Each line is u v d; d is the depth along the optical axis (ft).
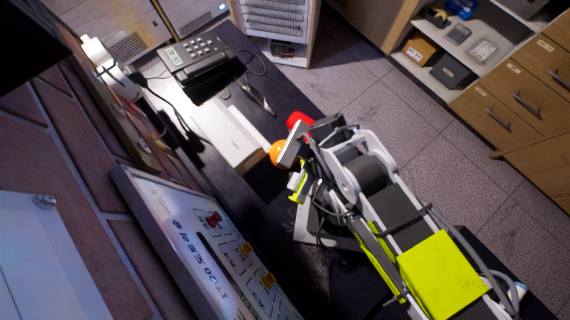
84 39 1.722
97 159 0.754
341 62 5.825
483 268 0.782
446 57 4.682
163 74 2.299
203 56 2.193
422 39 5.038
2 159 0.443
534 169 4.381
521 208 4.710
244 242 1.530
